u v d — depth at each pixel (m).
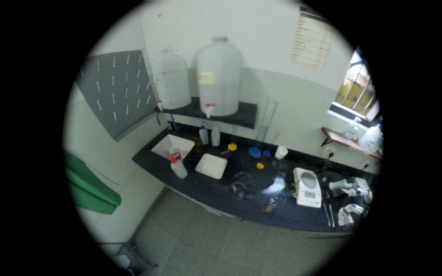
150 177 0.973
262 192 0.531
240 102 0.611
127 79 0.491
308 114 0.496
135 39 0.398
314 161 0.678
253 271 0.570
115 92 0.444
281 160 0.717
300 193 0.457
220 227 0.968
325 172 0.593
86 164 0.336
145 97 0.701
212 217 1.060
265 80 0.482
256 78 0.494
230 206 0.475
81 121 0.281
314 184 0.464
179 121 1.004
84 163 0.322
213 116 0.448
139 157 0.706
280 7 0.197
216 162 0.703
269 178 0.601
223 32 0.251
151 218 0.952
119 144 0.579
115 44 0.298
